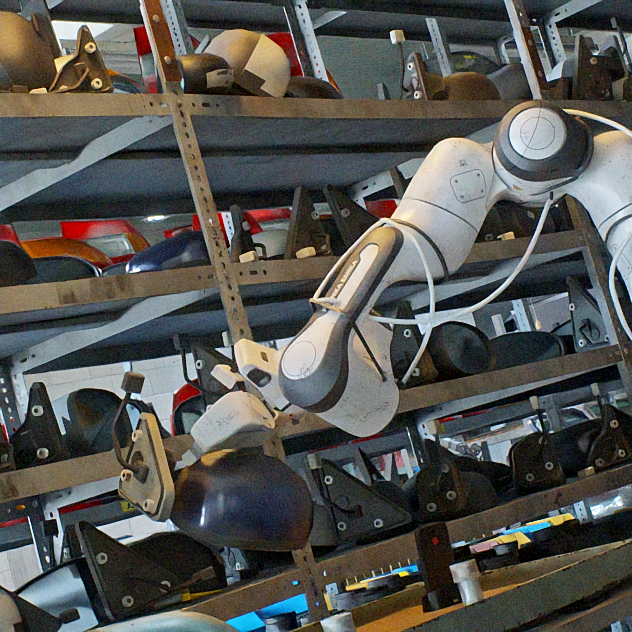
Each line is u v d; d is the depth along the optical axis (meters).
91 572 2.565
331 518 3.145
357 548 3.032
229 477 2.266
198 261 3.016
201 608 2.555
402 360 3.226
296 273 2.963
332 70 10.815
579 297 3.882
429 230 2.201
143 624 1.871
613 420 3.625
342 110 3.213
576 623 3.249
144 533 12.580
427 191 2.223
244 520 2.257
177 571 2.797
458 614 2.130
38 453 2.549
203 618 1.839
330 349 2.129
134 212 3.608
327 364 2.121
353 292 2.163
